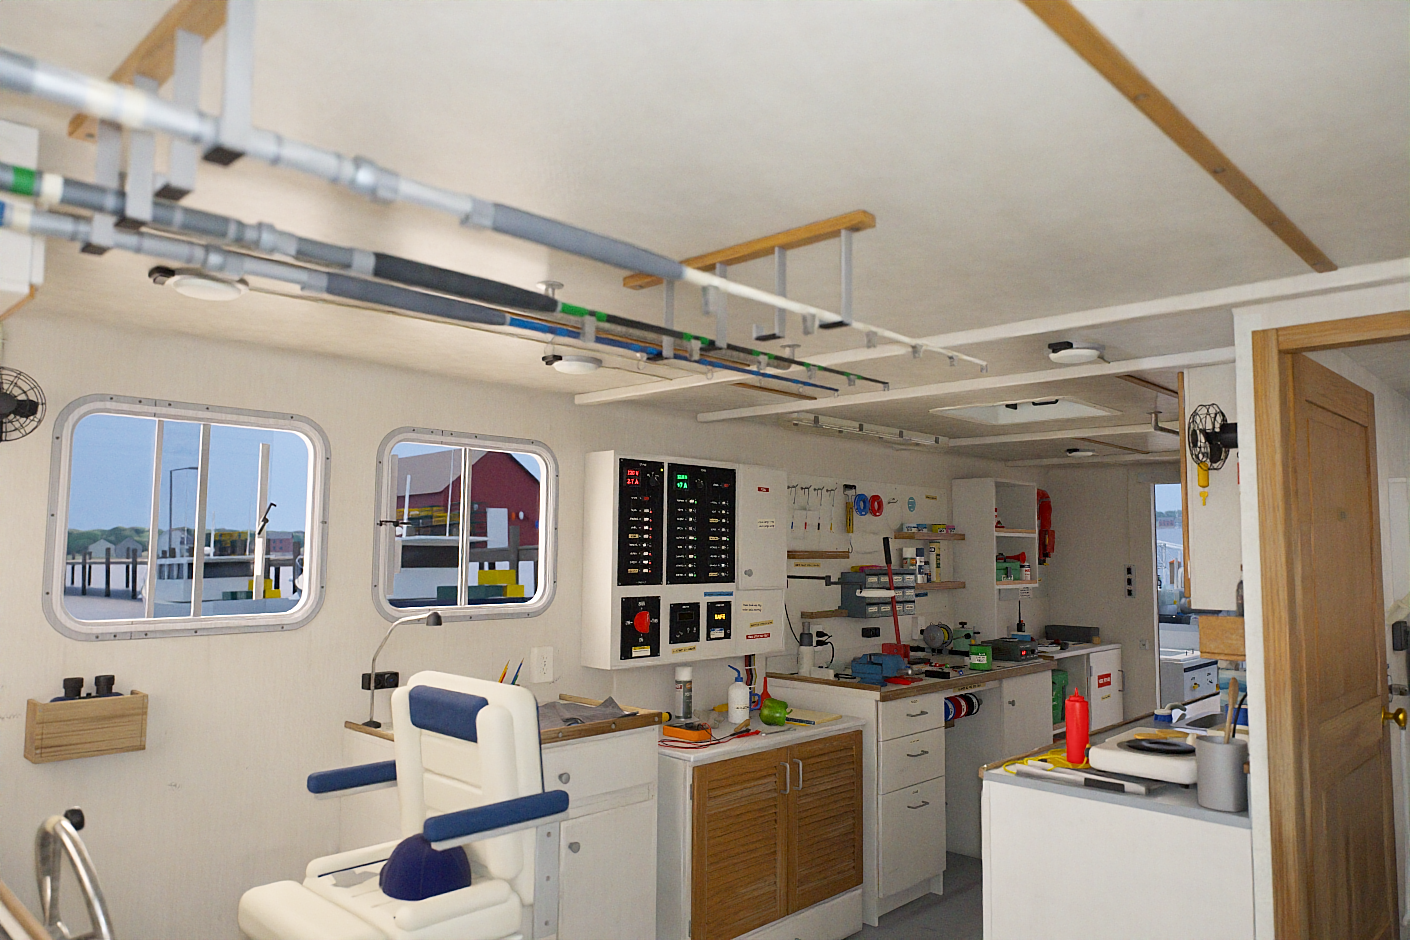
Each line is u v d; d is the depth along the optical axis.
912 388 3.204
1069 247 1.730
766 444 4.285
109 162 1.180
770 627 3.992
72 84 0.800
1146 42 1.033
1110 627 6.012
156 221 1.104
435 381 3.088
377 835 2.647
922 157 1.341
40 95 0.792
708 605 3.721
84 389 2.390
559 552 3.426
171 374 2.535
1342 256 1.768
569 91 1.157
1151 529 5.881
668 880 3.090
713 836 3.107
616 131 1.266
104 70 1.116
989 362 2.789
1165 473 5.797
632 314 2.256
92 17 1.004
